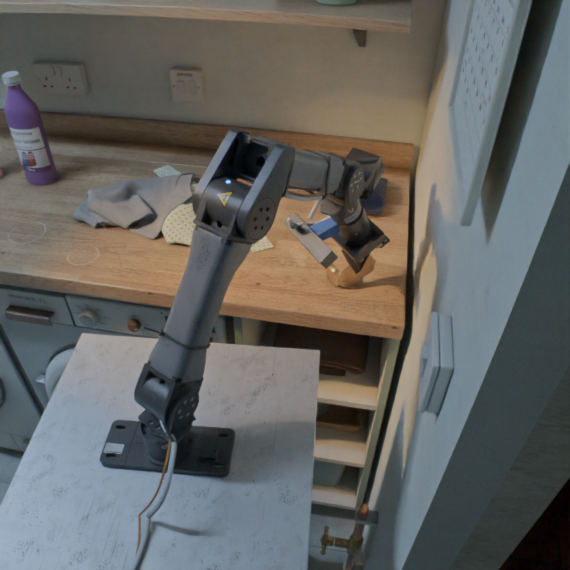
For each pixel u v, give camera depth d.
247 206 0.619
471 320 0.517
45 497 0.712
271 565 0.655
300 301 1.050
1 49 1.424
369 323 1.016
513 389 0.442
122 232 1.208
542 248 0.347
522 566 1.545
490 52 0.459
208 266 0.647
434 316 0.622
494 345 0.420
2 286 1.217
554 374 0.422
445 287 0.702
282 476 0.746
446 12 1.135
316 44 1.283
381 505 1.150
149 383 0.686
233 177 0.690
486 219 0.508
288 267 1.127
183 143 1.509
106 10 1.016
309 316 1.032
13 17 1.357
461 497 0.572
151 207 1.275
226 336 1.185
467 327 0.531
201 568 0.650
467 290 0.555
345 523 1.642
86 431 0.792
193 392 0.690
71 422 0.803
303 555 0.665
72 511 0.699
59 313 1.226
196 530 0.686
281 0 1.032
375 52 1.271
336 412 1.514
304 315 1.033
